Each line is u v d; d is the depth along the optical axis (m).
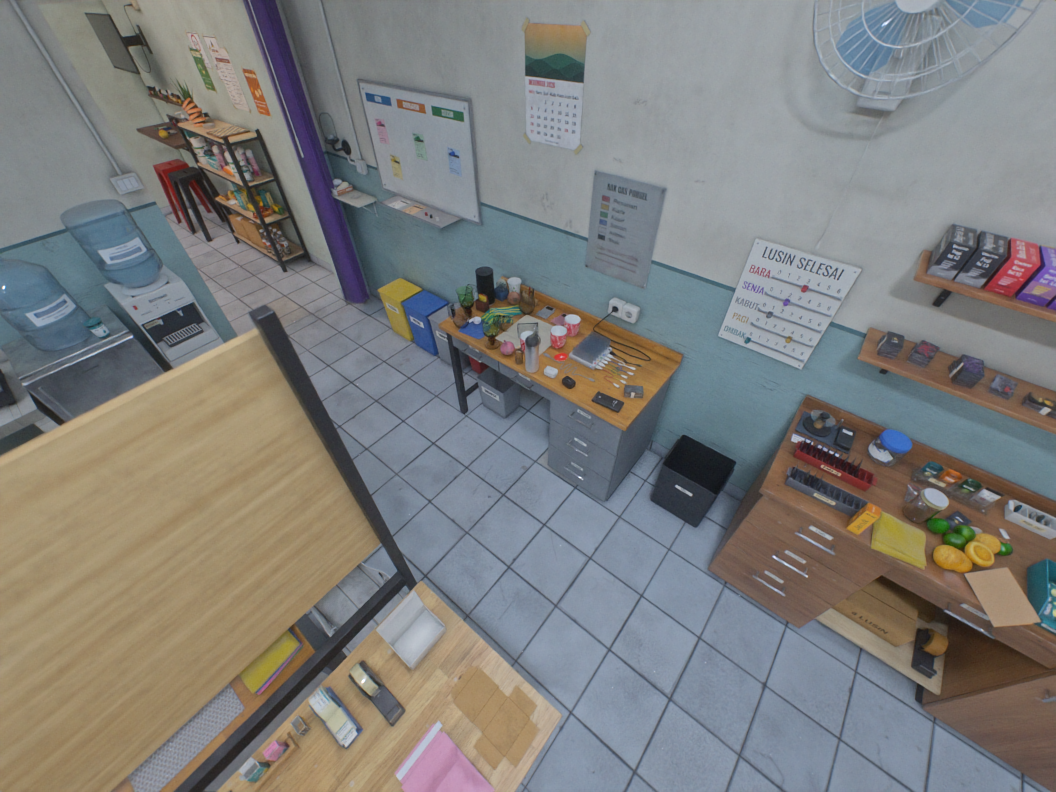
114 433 0.574
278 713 1.140
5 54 1.816
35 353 2.077
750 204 1.531
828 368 1.684
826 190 1.366
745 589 1.968
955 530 1.385
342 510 1.019
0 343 2.210
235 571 0.846
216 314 2.993
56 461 0.536
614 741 1.671
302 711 1.100
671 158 1.614
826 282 1.506
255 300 3.893
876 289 1.431
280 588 0.971
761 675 1.822
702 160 1.549
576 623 1.977
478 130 2.112
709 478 2.364
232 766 1.166
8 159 1.958
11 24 1.792
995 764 1.595
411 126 2.370
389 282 3.592
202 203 5.193
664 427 2.474
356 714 1.096
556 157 1.923
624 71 1.544
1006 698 1.384
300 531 0.940
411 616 1.220
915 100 1.127
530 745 1.051
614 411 1.900
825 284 1.512
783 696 1.767
